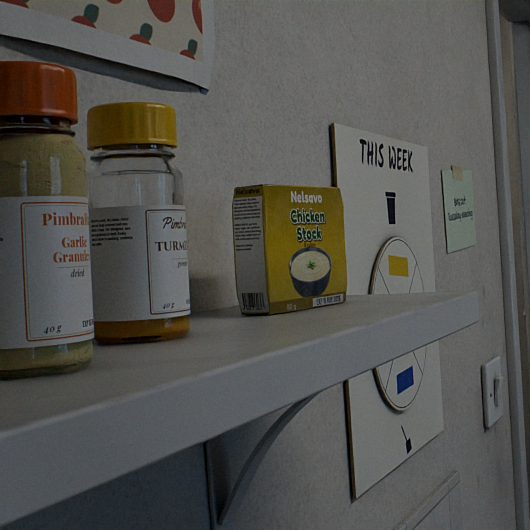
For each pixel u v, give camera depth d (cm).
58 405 22.6
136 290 37.3
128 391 24.5
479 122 131.7
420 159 100.9
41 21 42.2
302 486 67.5
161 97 53.3
